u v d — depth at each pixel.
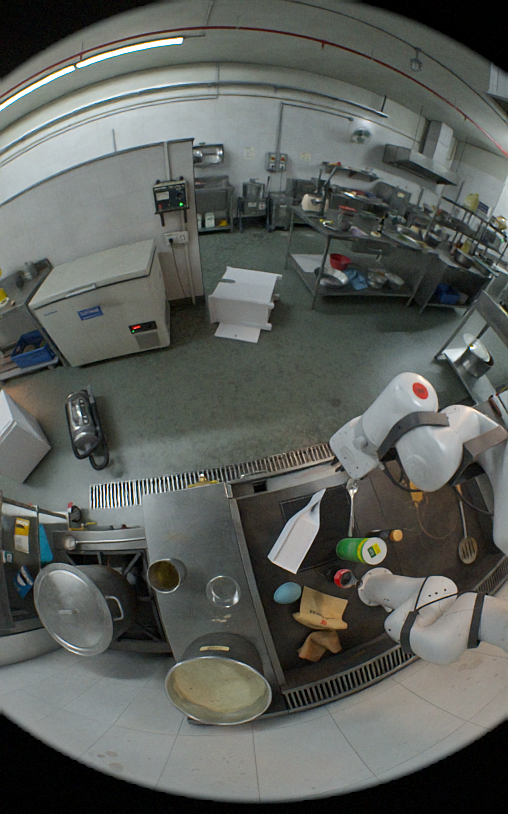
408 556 0.574
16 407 1.305
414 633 0.223
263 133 2.577
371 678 0.290
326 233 1.781
